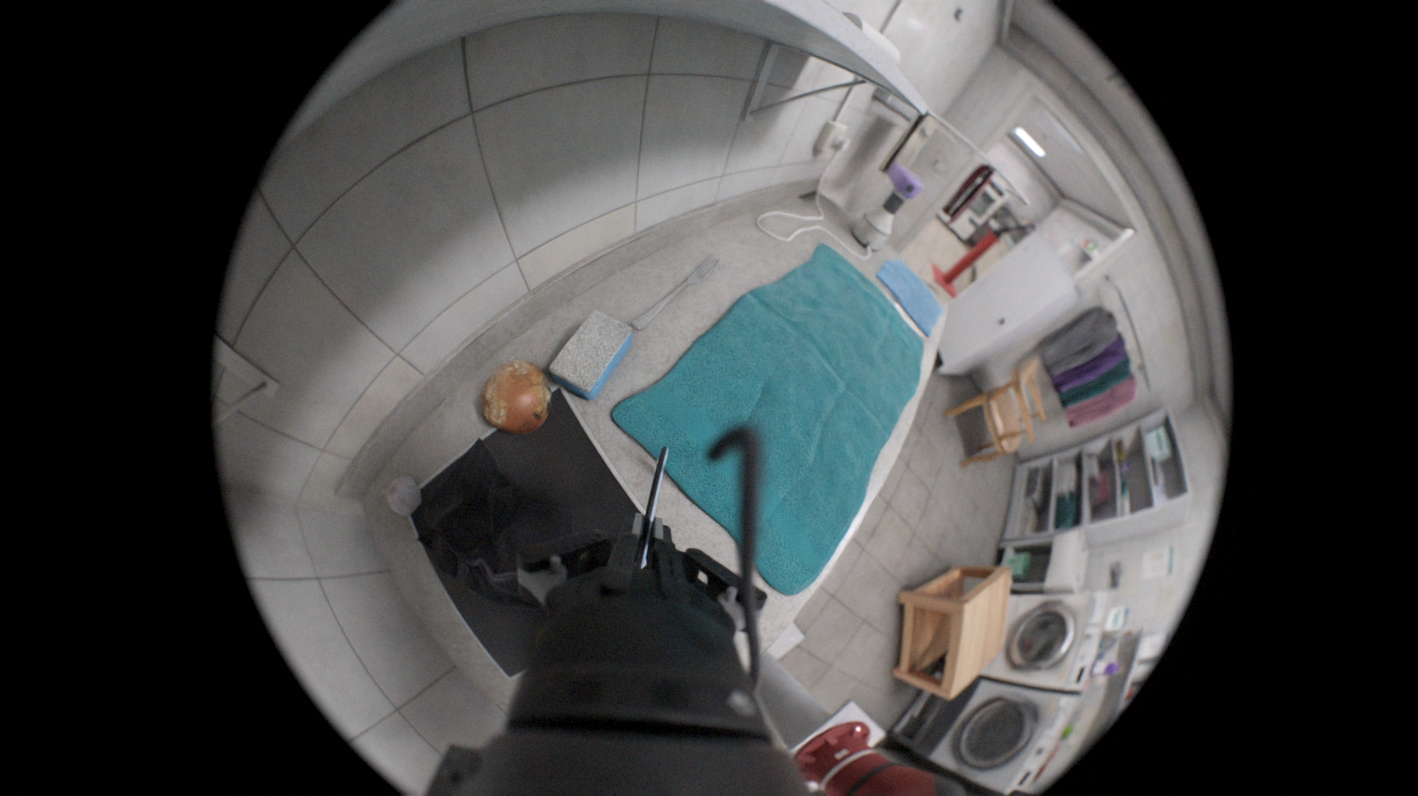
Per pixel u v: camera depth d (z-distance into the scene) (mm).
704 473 357
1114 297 593
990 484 1682
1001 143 2141
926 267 2631
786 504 368
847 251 650
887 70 109
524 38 67
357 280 103
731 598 121
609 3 52
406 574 185
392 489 188
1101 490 779
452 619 190
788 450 399
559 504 301
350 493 162
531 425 302
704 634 64
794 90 325
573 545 122
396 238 122
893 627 1102
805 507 372
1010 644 657
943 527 1416
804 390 445
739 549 64
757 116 350
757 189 567
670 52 166
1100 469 959
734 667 57
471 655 176
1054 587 713
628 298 435
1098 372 745
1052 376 1193
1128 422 701
